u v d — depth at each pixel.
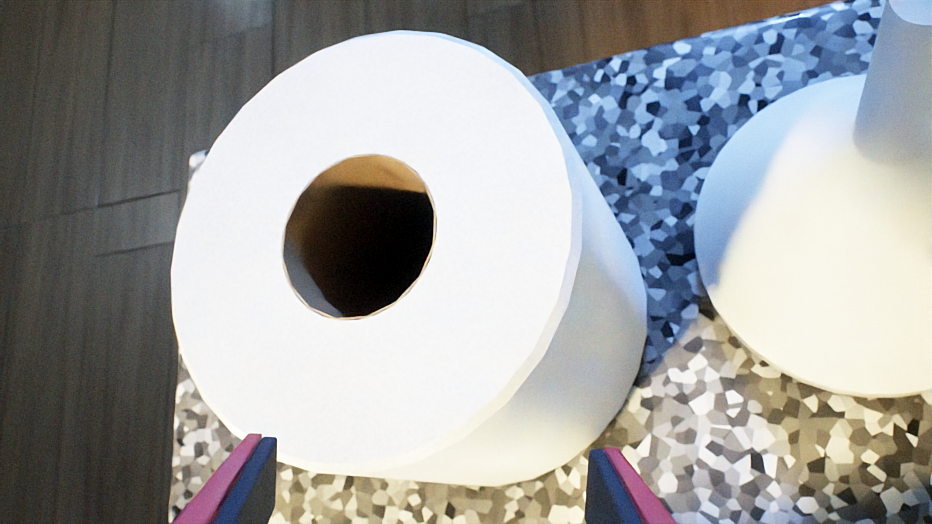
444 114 0.200
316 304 0.206
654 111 0.285
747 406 0.249
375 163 0.209
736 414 0.249
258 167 0.215
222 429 0.311
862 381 0.231
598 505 0.100
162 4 1.692
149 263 1.518
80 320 1.538
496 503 0.267
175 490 0.311
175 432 0.318
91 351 1.509
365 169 0.213
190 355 0.206
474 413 0.176
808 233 0.208
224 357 0.202
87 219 1.601
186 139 1.570
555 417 0.211
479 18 1.412
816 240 0.207
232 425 0.196
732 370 0.253
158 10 1.691
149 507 1.374
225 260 0.210
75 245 1.594
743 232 0.234
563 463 0.260
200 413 0.316
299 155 0.211
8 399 1.546
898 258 0.199
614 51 1.305
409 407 0.182
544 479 0.264
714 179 0.261
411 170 0.198
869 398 0.238
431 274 0.189
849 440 0.237
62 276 1.583
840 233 0.201
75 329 1.536
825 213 0.201
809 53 0.272
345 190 0.219
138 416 1.433
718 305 0.252
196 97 1.590
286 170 0.212
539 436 0.215
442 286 0.187
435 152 0.197
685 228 0.270
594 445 0.261
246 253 0.209
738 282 0.241
